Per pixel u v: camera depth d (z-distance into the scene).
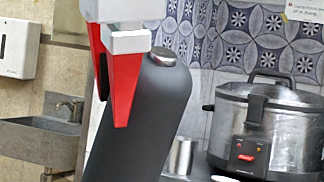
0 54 2.990
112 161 0.359
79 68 2.799
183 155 1.870
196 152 2.545
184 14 2.188
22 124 2.727
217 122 1.976
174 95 0.337
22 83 2.938
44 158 2.461
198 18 2.320
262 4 2.429
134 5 0.291
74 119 2.747
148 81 0.333
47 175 2.615
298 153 1.864
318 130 1.893
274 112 1.842
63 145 2.416
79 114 2.788
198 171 1.968
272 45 2.414
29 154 2.492
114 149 0.356
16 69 2.814
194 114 2.449
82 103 2.780
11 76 2.829
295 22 2.374
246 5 2.457
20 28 2.801
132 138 0.348
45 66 2.879
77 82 2.805
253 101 1.838
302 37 2.364
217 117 1.980
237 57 2.477
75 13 2.796
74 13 2.799
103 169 0.365
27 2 2.917
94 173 0.371
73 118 2.744
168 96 0.336
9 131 2.528
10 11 2.961
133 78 0.318
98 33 0.351
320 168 1.947
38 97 2.899
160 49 0.348
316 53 2.342
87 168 0.380
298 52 2.371
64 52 2.833
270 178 1.857
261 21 2.432
